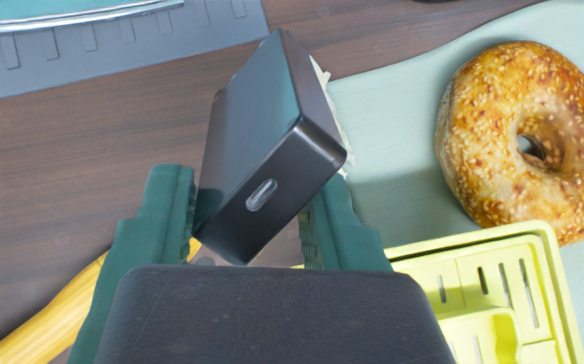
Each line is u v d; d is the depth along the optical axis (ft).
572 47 1.133
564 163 1.013
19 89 1.044
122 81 1.069
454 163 1.012
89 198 1.039
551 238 0.815
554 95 1.010
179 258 0.460
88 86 1.064
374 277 0.231
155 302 0.208
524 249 0.820
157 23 1.077
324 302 0.215
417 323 0.208
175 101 1.072
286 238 1.056
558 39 1.130
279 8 1.108
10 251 1.018
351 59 1.106
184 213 0.507
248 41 1.088
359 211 1.068
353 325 0.205
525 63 1.019
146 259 0.435
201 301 0.210
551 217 0.975
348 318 0.208
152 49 1.071
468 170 0.996
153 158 1.056
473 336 0.810
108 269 0.424
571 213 0.977
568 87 1.012
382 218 1.070
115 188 1.045
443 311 0.806
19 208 1.028
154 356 0.185
